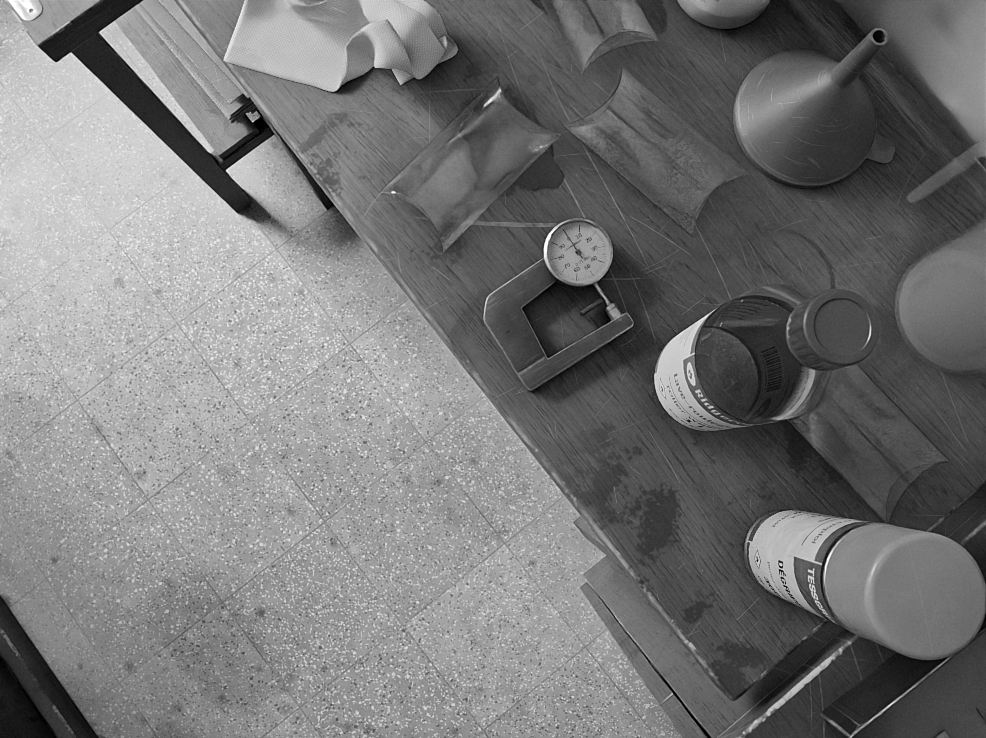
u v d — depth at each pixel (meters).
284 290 1.536
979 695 0.552
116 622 1.455
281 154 1.572
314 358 1.520
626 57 0.614
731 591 0.563
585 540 1.479
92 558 1.469
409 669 1.448
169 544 1.474
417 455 1.498
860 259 0.594
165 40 1.332
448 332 0.585
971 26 0.553
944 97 0.618
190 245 1.547
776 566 0.499
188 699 1.438
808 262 0.594
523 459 1.498
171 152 1.571
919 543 0.380
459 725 1.436
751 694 0.614
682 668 0.755
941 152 0.606
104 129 1.577
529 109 0.608
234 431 1.501
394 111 0.607
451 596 1.465
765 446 0.576
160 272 1.540
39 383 1.511
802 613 0.561
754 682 0.555
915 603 0.376
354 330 1.527
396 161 0.602
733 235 0.596
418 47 0.577
